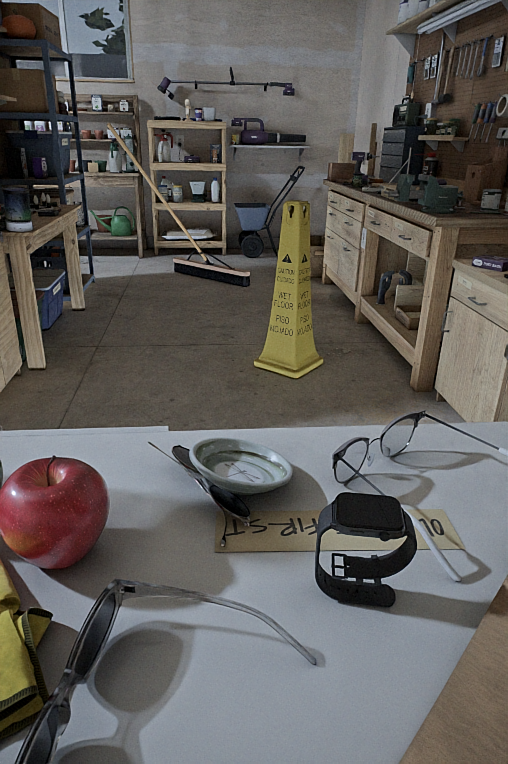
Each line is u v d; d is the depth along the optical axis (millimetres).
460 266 2395
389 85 4891
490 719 297
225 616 364
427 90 4011
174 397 2728
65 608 368
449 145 3677
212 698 311
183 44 5527
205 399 2714
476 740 288
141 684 318
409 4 3865
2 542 426
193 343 3447
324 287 4811
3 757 279
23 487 373
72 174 4291
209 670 327
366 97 5566
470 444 578
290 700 311
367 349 3405
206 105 5775
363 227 3676
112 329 3666
